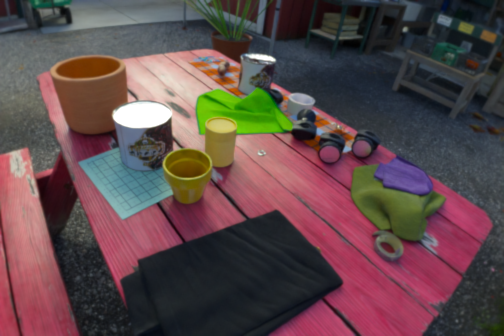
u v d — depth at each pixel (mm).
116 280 480
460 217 706
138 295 459
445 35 5923
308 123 897
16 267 787
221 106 1024
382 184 768
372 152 838
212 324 435
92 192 631
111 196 627
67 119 768
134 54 3349
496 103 3232
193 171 665
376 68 4060
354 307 490
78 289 1128
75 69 807
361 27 4627
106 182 659
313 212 665
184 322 426
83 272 1185
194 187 583
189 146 812
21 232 884
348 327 462
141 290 466
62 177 1170
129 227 571
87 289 1134
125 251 527
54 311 710
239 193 685
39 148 1794
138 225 577
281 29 4440
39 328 668
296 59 3889
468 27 2852
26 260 811
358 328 460
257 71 1056
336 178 775
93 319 1044
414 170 814
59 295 747
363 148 843
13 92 2358
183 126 891
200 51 1489
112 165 707
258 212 644
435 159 2273
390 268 563
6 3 3859
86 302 1092
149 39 3877
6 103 2201
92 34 3873
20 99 2271
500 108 3218
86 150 745
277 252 550
